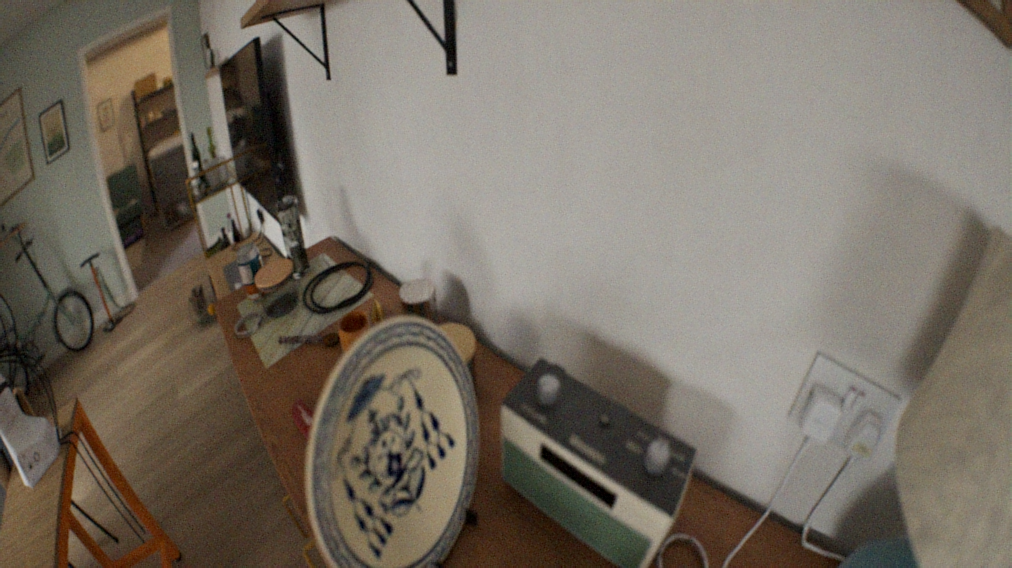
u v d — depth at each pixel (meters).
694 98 0.322
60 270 1.692
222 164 1.807
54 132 1.386
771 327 0.328
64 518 0.340
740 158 0.306
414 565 0.350
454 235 0.679
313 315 0.781
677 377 0.443
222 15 1.577
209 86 2.517
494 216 0.591
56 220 1.585
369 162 0.811
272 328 0.747
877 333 0.222
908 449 0.116
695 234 0.371
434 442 0.432
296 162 1.179
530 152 0.500
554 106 0.448
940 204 0.132
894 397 0.205
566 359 0.582
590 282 0.501
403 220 0.786
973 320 0.066
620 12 0.343
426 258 0.770
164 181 3.474
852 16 0.164
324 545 0.261
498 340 0.690
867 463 0.244
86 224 1.892
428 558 0.367
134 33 3.268
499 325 0.673
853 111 0.196
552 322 0.578
